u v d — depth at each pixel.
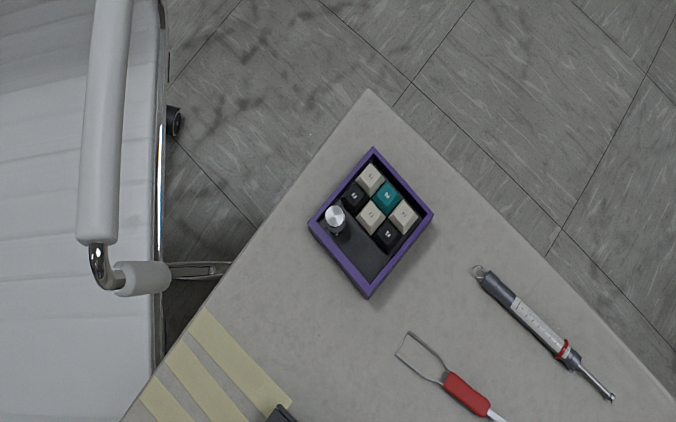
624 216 1.256
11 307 0.695
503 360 0.476
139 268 0.574
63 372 0.676
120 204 0.721
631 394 0.465
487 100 1.322
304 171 0.515
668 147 1.290
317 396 0.474
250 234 1.269
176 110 1.281
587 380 0.469
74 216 0.720
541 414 0.465
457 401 0.470
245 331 0.487
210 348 0.484
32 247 0.712
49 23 0.757
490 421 0.465
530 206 1.267
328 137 0.521
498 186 1.278
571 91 1.324
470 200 0.506
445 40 1.357
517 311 0.472
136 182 0.729
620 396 0.465
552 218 1.260
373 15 1.376
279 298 0.492
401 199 0.490
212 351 0.483
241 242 1.266
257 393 0.475
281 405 0.442
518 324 0.482
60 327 0.689
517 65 1.340
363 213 0.470
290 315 0.489
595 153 1.290
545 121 1.309
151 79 0.759
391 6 1.380
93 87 0.515
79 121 0.749
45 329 0.689
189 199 1.289
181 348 0.484
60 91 0.760
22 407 0.668
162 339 0.702
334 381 0.476
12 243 0.715
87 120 0.508
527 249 0.495
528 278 0.490
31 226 0.719
